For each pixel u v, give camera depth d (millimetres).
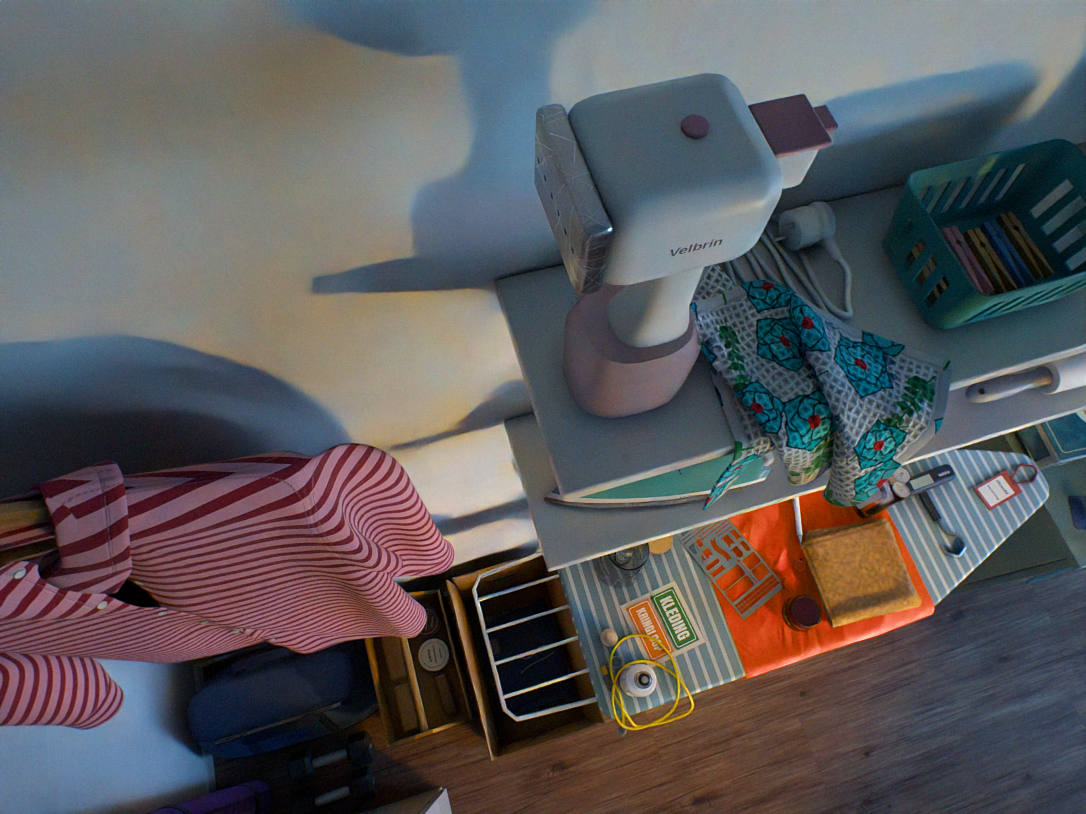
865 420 566
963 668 2018
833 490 641
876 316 612
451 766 1883
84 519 475
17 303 472
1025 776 1910
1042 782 1905
